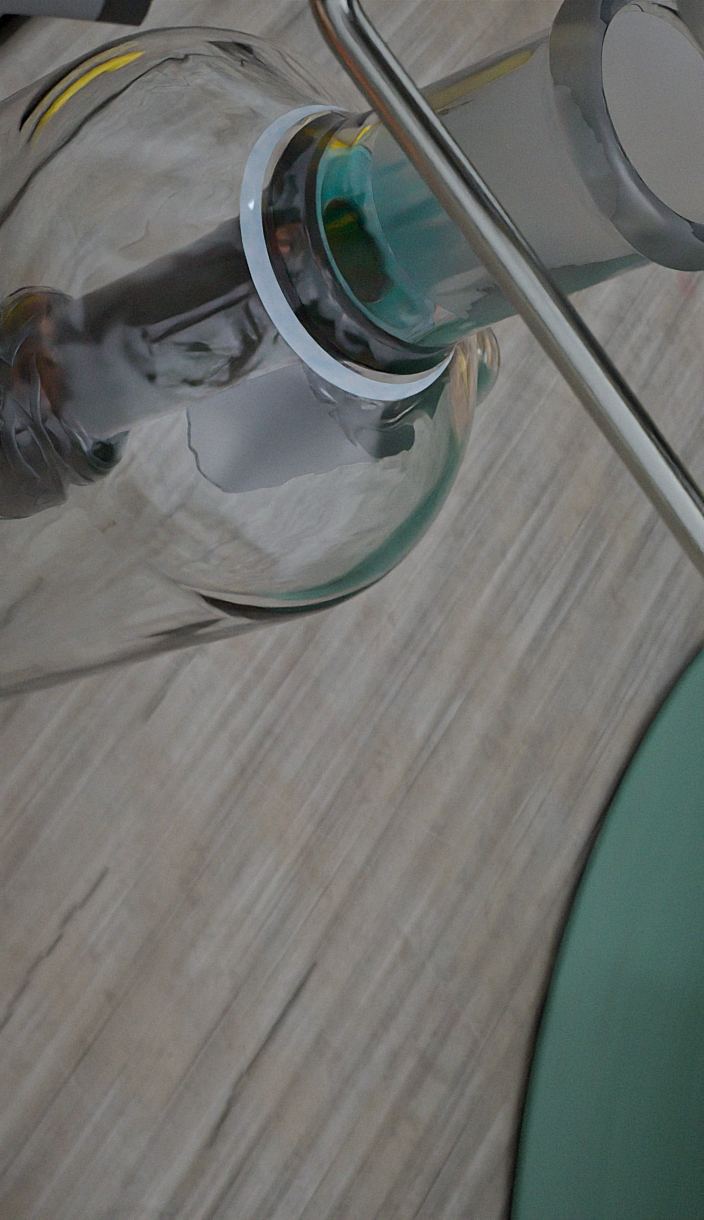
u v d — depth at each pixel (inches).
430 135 3.49
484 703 12.32
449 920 11.85
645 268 13.99
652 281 14.01
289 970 11.08
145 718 10.81
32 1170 9.90
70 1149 10.06
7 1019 9.98
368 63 3.49
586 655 12.94
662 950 12.21
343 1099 11.15
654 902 12.37
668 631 13.45
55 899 10.28
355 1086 11.21
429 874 11.82
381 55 3.49
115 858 10.54
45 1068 10.06
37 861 10.25
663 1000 12.06
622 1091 11.85
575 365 3.50
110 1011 10.35
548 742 12.59
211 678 11.12
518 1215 11.62
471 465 12.62
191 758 10.94
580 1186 11.67
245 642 11.31
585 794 12.71
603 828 12.63
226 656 11.21
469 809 12.10
